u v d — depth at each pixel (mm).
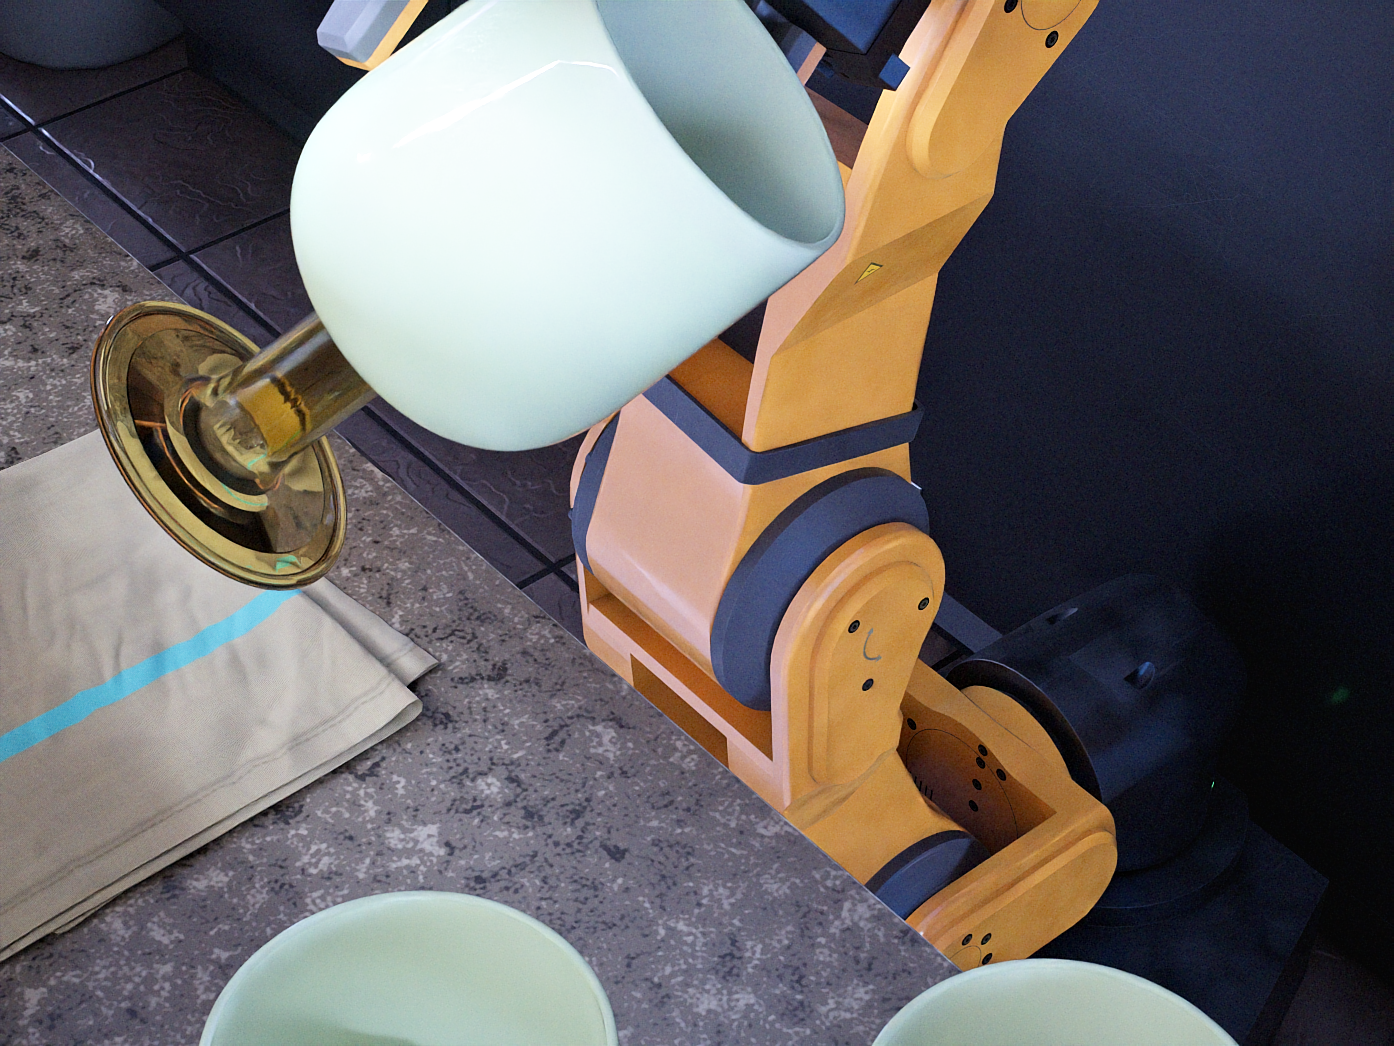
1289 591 1730
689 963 667
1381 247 1535
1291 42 1521
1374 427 1603
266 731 722
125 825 695
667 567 1309
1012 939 1600
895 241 1173
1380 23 1464
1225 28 1557
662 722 732
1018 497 1920
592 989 484
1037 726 1652
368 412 2427
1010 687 1677
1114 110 1662
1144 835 1711
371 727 723
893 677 1335
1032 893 1584
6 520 784
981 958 1585
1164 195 1660
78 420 832
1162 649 1688
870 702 1333
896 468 1326
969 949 1567
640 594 1336
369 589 773
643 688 1449
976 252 1834
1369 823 1769
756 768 1364
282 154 2751
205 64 2815
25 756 714
